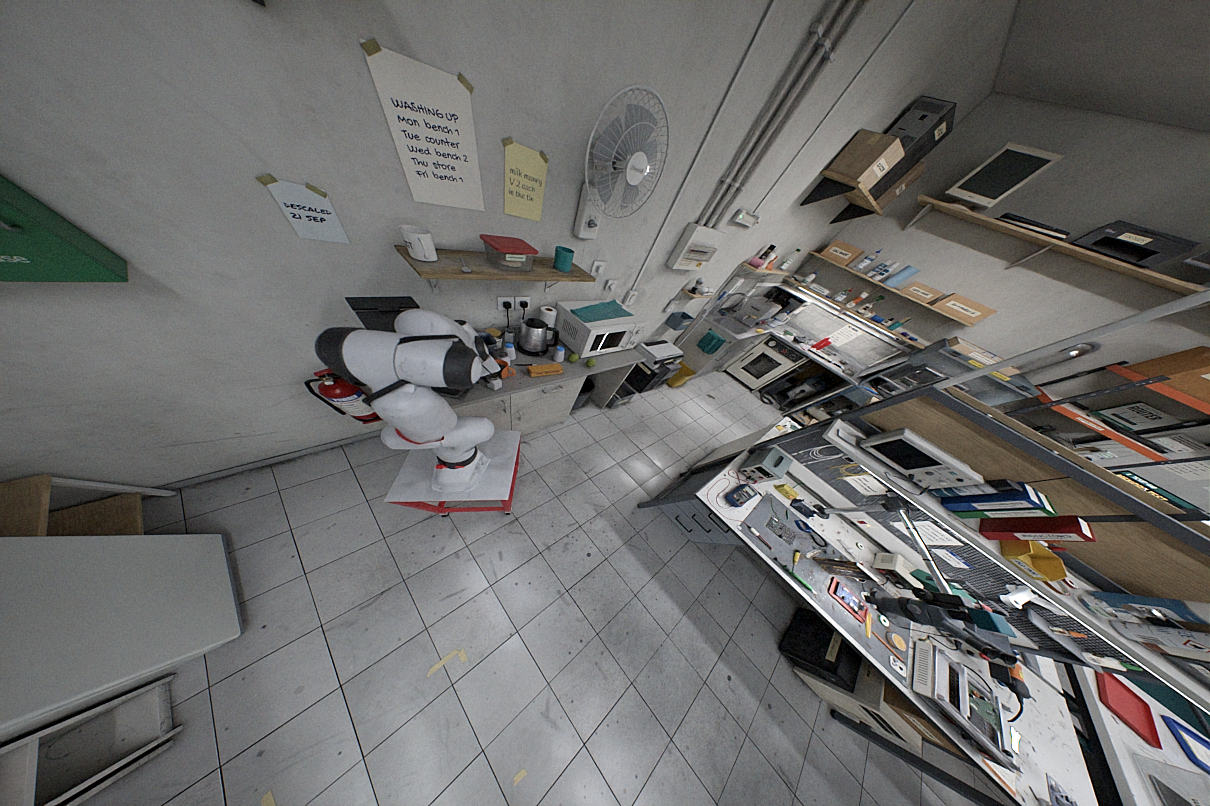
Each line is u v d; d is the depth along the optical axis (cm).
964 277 211.7
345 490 136.5
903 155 144.9
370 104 54.9
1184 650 64.9
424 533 134.0
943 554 106.9
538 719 103.8
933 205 196.7
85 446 84.7
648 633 133.3
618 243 123.0
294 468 136.4
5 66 36.9
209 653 92.0
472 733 96.9
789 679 137.9
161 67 42.0
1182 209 148.6
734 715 121.8
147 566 82.0
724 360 316.7
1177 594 73.3
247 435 112.7
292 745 85.0
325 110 52.9
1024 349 208.1
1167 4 97.4
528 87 64.2
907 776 125.3
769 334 286.6
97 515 98.1
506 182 79.1
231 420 102.7
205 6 39.8
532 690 108.5
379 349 35.2
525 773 94.4
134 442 91.4
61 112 41.2
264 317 78.4
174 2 38.6
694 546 172.6
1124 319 57.8
